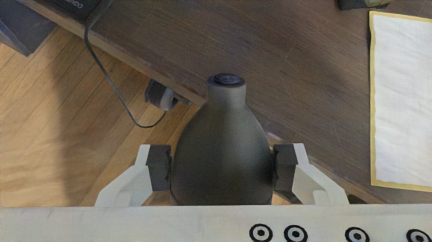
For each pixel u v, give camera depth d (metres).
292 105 0.356
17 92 1.082
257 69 0.364
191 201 0.162
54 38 1.146
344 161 0.343
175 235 0.121
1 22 0.928
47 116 1.069
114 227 0.123
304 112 0.355
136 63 0.367
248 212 0.129
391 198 0.337
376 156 0.347
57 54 1.131
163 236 0.120
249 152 0.156
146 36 0.363
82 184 1.021
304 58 0.373
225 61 0.363
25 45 1.053
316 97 0.361
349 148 0.348
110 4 0.370
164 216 0.127
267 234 0.121
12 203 0.989
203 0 0.382
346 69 0.373
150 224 0.124
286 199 1.026
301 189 0.164
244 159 0.155
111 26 0.362
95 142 1.060
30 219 0.126
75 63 1.127
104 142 1.063
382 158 0.347
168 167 0.176
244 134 0.156
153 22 0.368
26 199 0.995
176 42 0.364
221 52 0.365
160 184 0.169
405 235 0.121
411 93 0.370
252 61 0.366
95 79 1.118
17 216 0.127
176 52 0.361
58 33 1.152
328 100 0.361
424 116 0.363
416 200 0.339
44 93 1.089
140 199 0.164
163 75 0.355
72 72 1.118
